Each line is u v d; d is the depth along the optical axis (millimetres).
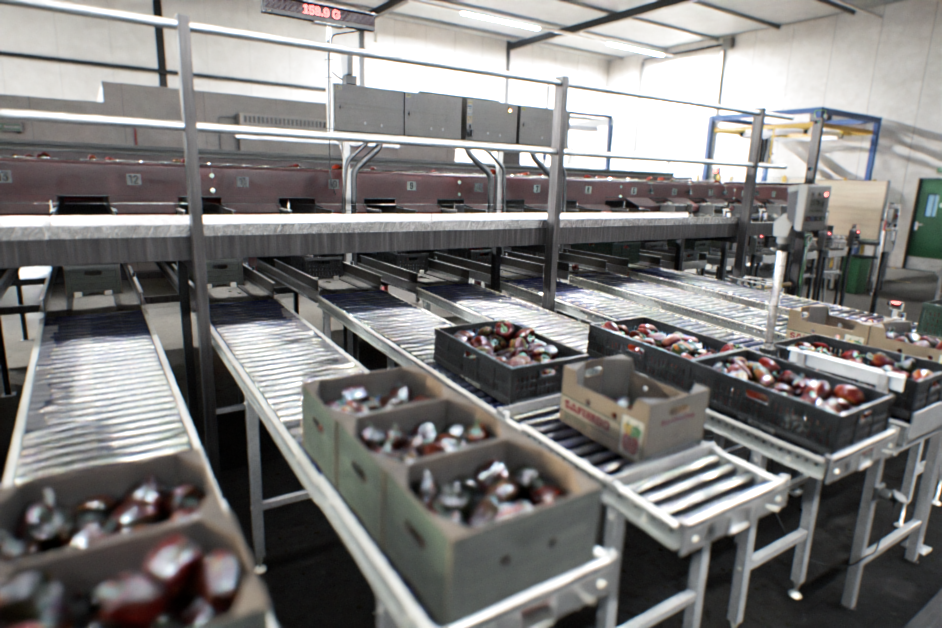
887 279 12025
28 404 2119
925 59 13016
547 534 1265
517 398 2283
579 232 4265
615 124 20690
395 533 1342
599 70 20521
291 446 1906
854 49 14174
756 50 16198
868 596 2594
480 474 1461
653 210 7011
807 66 15115
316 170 4965
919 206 13457
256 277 4141
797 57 15302
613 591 1806
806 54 15108
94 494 1304
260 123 9746
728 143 17154
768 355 2551
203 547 1157
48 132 8493
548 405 2325
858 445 2049
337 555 2758
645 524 1671
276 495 3253
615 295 4711
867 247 14337
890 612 2500
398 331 3203
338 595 2496
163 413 2099
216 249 2948
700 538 1587
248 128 2843
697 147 18027
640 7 13916
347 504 1590
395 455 1456
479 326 2833
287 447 2019
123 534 1194
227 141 9801
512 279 4829
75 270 3610
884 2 13447
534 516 1229
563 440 2077
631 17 14234
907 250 13712
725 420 2252
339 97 4592
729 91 16977
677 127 18562
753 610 2486
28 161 3904
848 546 2955
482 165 5494
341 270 4598
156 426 1983
